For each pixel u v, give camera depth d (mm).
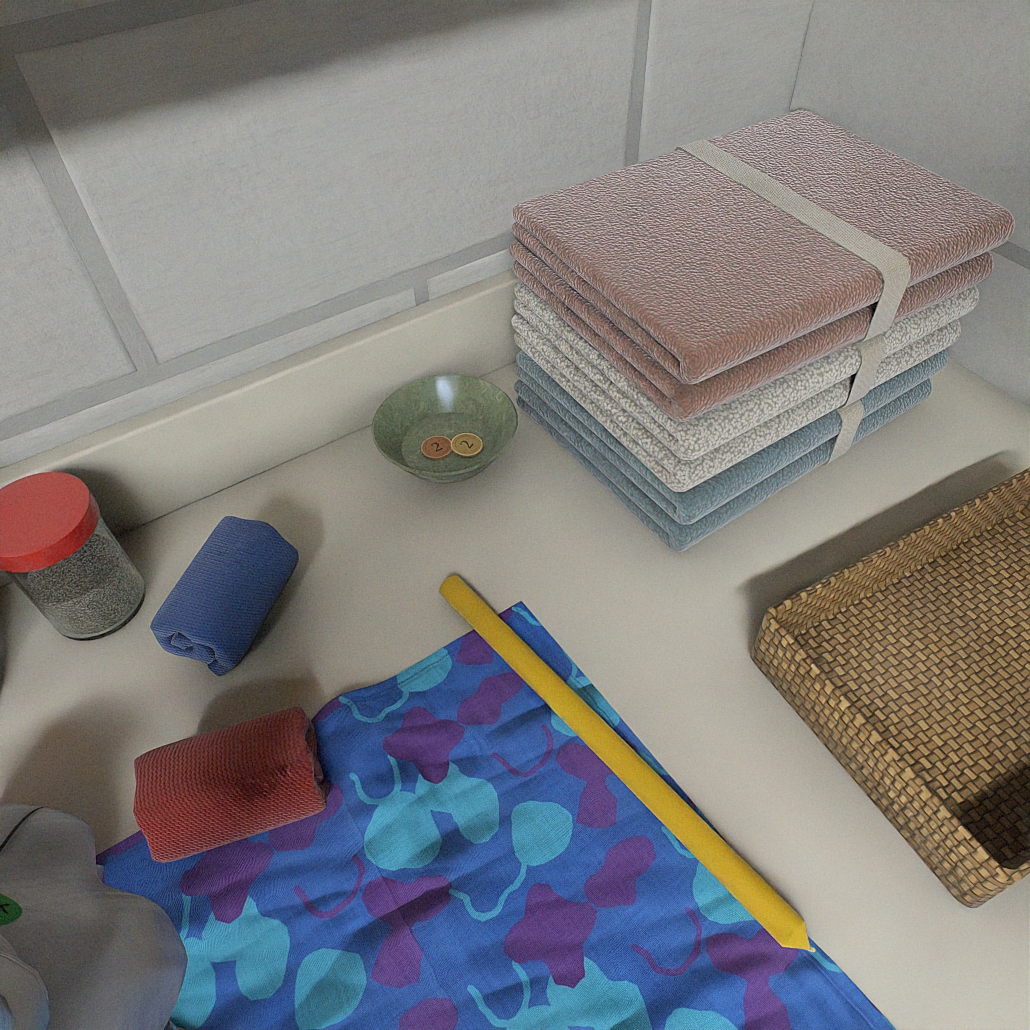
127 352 508
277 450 599
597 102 583
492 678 486
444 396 633
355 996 379
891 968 381
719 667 487
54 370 489
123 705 483
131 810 441
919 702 463
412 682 486
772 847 418
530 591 528
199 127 446
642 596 523
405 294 598
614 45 561
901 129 622
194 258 492
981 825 417
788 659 447
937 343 565
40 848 187
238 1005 378
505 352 666
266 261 519
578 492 583
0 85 387
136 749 464
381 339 586
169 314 506
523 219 527
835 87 654
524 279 556
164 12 405
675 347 436
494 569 541
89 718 478
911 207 514
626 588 527
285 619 520
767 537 551
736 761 449
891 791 409
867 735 408
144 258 475
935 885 404
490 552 550
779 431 515
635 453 521
